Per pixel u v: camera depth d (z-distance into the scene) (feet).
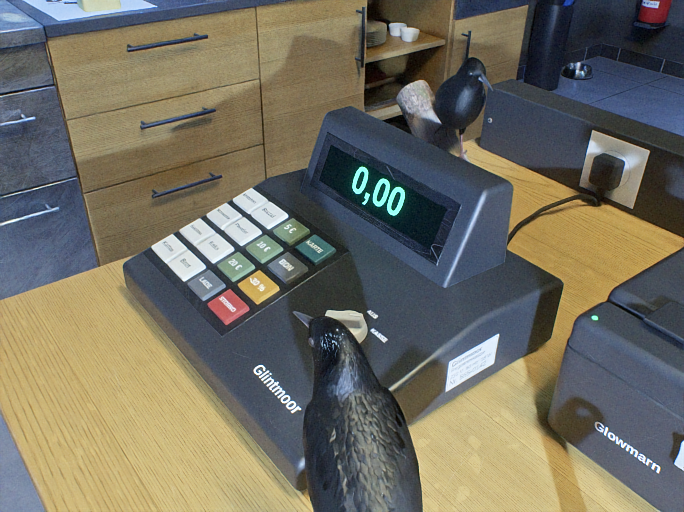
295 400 1.719
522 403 1.944
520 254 2.606
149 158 6.679
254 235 2.239
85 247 6.691
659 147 2.672
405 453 1.116
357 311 1.910
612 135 2.815
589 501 1.672
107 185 6.535
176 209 7.141
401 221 2.041
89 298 2.342
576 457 1.784
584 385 1.674
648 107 12.286
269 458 1.768
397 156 2.068
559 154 3.059
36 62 5.654
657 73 13.892
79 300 2.331
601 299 2.368
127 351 2.113
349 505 1.059
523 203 2.950
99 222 6.661
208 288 2.073
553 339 2.183
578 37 14.072
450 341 1.771
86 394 1.957
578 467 1.757
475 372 1.907
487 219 1.891
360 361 1.137
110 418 1.880
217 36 6.540
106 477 1.715
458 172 1.930
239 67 6.839
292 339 1.877
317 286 2.017
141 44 6.121
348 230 2.186
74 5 6.062
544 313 2.010
